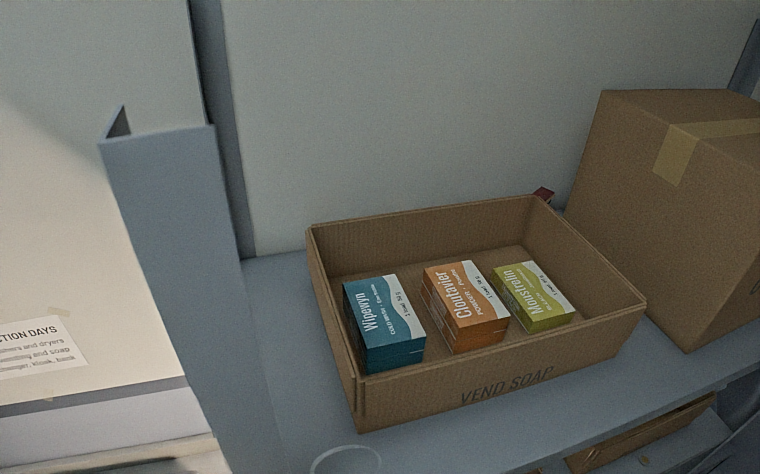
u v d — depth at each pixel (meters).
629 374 0.509
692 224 0.493
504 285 0.596
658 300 0.563
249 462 0.249
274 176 0.603
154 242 0.142
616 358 0.529
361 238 0.601
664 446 0.849
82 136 0.486
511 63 0.599
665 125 0.501
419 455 0.429
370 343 0.475
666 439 0.862
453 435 0.447
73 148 0.490
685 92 0.626
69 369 0.701
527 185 0.755
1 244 0.529
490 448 0.435
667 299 0.548
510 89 0.625
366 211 0.687
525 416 0.465
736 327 0.559
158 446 0.890
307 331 0.557
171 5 0.433
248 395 0.208
